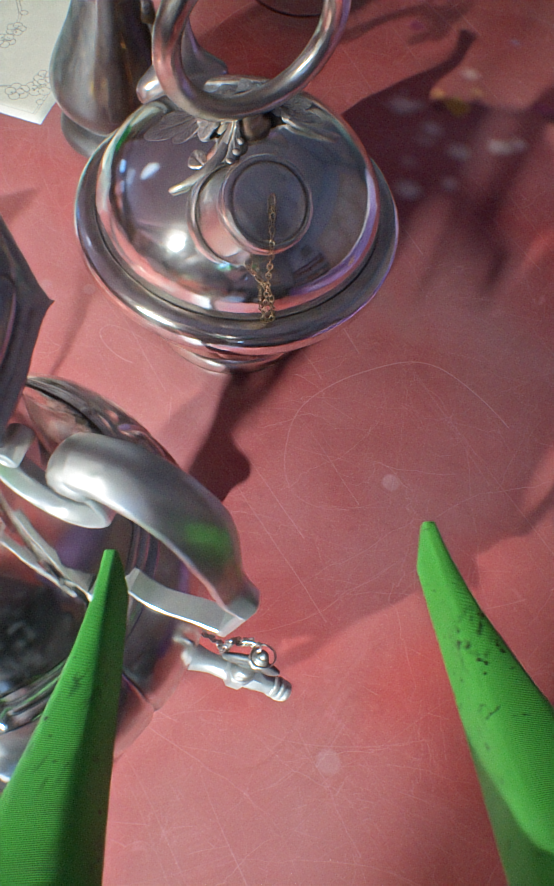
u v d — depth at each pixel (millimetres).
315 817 392
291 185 348
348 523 462
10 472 167
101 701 157
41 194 543
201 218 366
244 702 412
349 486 472
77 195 425
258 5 655
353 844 388
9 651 224
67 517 173
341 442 485
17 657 227
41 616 226
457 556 460
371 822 393
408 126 611
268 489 466
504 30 676
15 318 149
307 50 363
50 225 533
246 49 629
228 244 359
